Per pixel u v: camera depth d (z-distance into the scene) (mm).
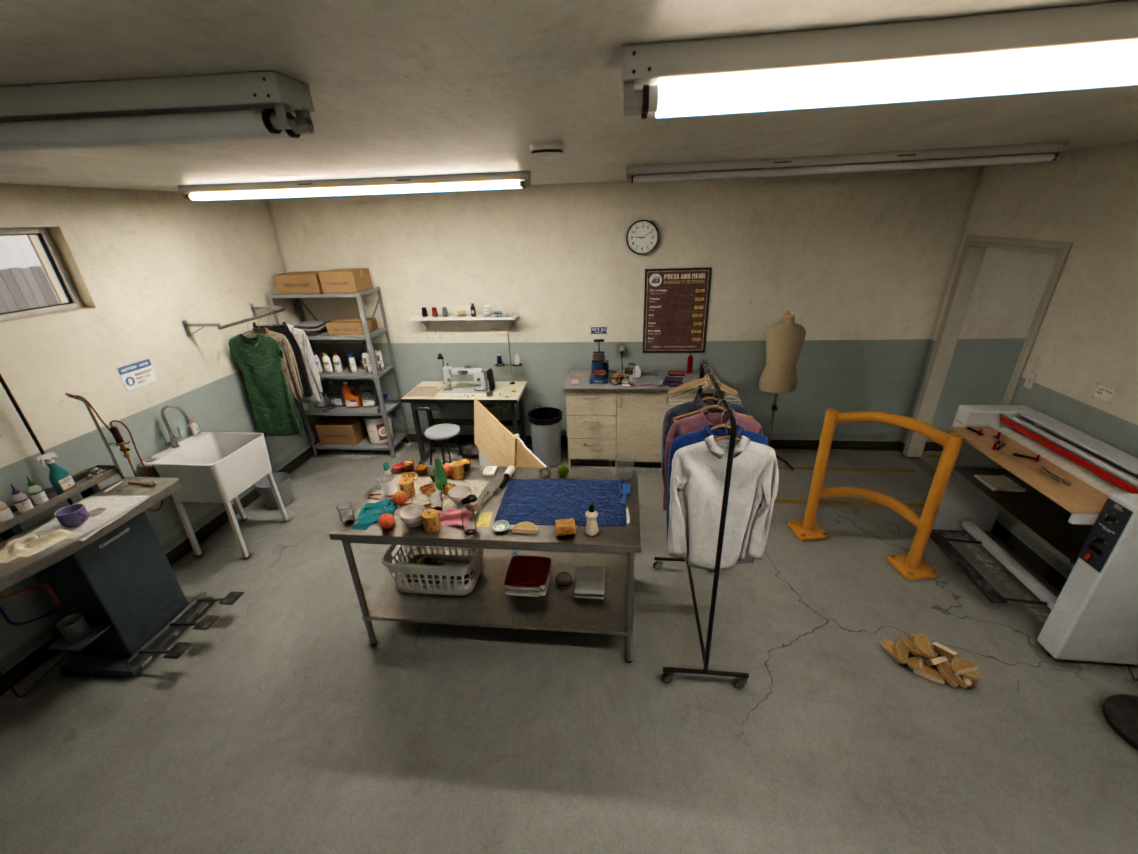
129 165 2101
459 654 2928
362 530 2641
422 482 3094
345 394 5262
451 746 2425
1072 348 3186
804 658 2823
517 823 2113
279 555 3860
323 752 2424
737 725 2474
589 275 4717
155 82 865
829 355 4789
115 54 745
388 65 830
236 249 4398
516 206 4528
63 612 2843
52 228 3058
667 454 2517
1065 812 2098
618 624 2786
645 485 4640
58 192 3043
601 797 2193
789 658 2826
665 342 4906
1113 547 2407
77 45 706
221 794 2269
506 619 2849
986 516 3707
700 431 2302
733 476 2245
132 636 2950
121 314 3416
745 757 2331
